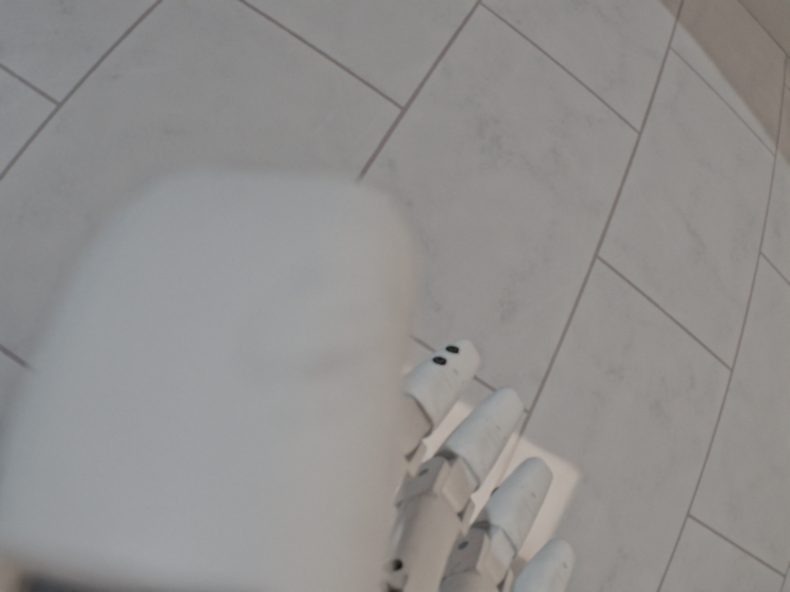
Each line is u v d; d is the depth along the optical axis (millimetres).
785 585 363
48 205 238
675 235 371
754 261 401
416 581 100
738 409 367
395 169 303
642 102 384
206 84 274
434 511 119
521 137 337
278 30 294
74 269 238
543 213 332
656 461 332
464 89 329
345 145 295
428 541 111
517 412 157
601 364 328
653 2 417
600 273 340
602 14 389
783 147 450
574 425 314
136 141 257
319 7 305
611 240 348
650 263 357
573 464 310
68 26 253
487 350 303
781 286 410
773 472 373
